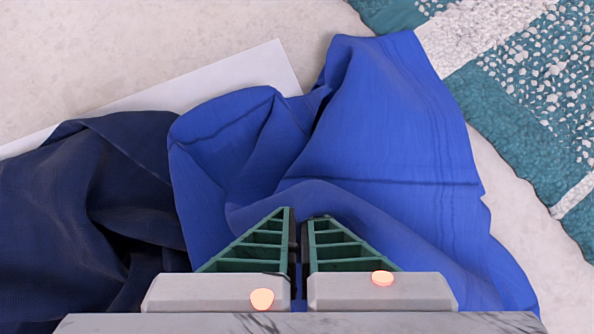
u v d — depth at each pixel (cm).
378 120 21.7
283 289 9.5
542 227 23.7
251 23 27.2
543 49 25.2
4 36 28.0
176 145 22.8
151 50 27.2
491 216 24.0
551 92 24.7
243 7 27.5
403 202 22.1
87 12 28.0
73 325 8.1
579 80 24.8
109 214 23.3
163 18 27.6
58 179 22.5
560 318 22.7
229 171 24.2
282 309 9.1
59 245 24.3
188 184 22.4
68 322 8.1
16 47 27.8
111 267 22.4
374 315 8.2
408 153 22.1
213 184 22.7
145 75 26.9
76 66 27.3
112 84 26.9
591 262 22.9
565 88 24.8
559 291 23.0
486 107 24.7
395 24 26.1
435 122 22.8
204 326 8.0
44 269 24.4
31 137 26.4
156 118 24.6
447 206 22.2
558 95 24.7
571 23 25.5
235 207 20.3
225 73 26.6
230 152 24.3
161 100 26.4
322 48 26.6
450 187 22.4
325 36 26.8
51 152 24.1
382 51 25.3
